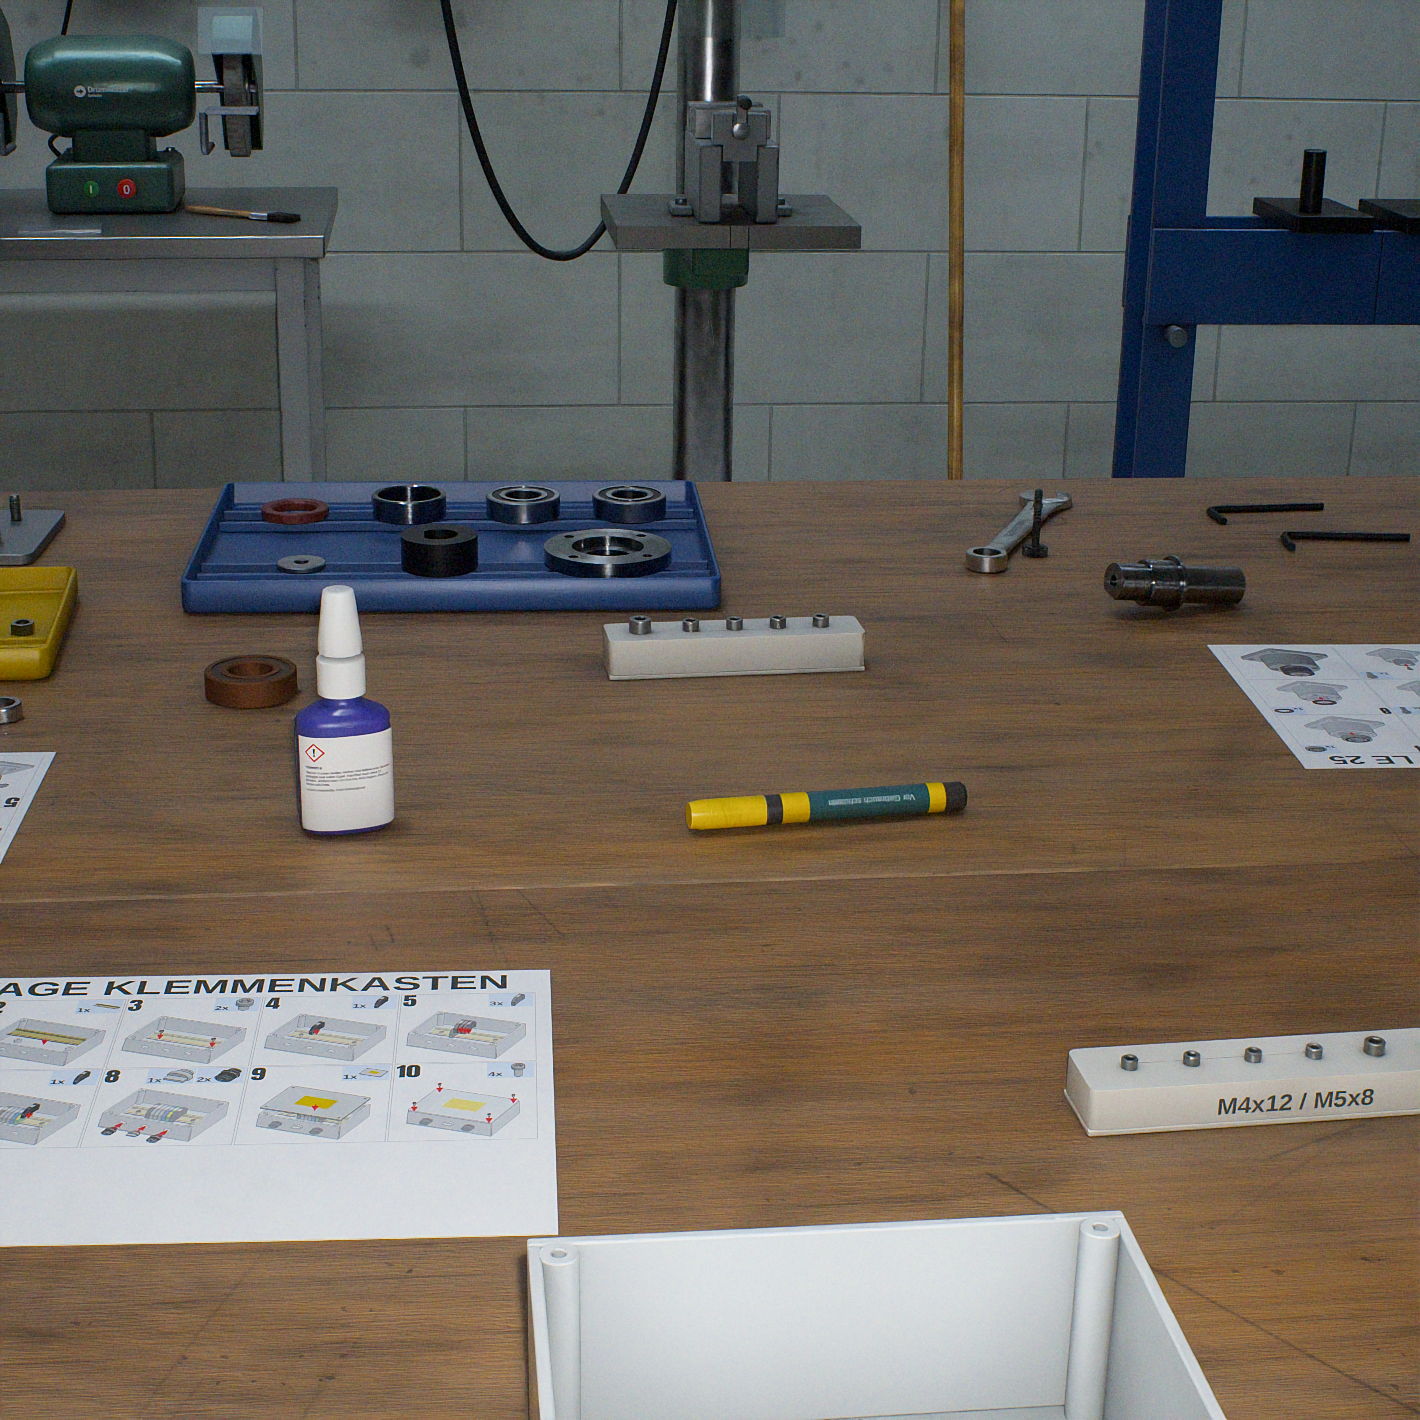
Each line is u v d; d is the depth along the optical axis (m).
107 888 1.105
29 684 1.369
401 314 3.805
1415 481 1.879
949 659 1.441
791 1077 0.947
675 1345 0.717
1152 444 3.600
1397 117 3.877
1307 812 1.220
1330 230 3.477
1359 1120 0.921
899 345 3.914
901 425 3.960
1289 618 1.532
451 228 3.767
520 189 3.759
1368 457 4.073
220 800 1.209
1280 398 4.019
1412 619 1.535
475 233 3.774
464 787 1.232
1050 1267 0.722
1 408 3.782
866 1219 0.849
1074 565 1.637
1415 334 4.007
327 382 3.828
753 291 3.856
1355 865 1.156
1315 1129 0.914
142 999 0.998
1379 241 3.519
